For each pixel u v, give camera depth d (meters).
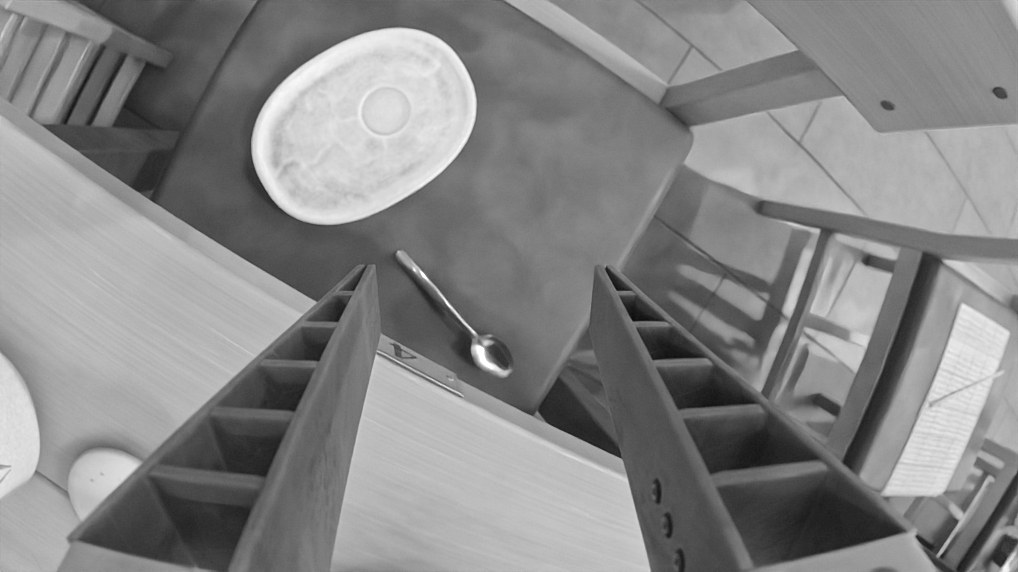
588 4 0.887
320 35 0.404
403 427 0.223
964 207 1.245
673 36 0.937
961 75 0.217
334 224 0.441
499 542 0.246
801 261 1.111
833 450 0.737
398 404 0.220
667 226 1.011
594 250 0.503
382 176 0.435
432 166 0.442
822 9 0.242
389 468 0.225
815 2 0.241
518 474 0.241
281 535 0.057
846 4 0.228
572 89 0.467
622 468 0.267
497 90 0.451
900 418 0.681
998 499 0.964
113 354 0.184
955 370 0.699
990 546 0.939
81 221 0.171
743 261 1.070
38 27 0.446
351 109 0.417
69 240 0.170
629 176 0.497
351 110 0.418
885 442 0.682
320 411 0.077
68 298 0.174
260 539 0.050
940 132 1.166
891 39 0.230
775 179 1.052
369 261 0.455
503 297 0.491
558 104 0.467
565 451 0.245
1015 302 0.777
